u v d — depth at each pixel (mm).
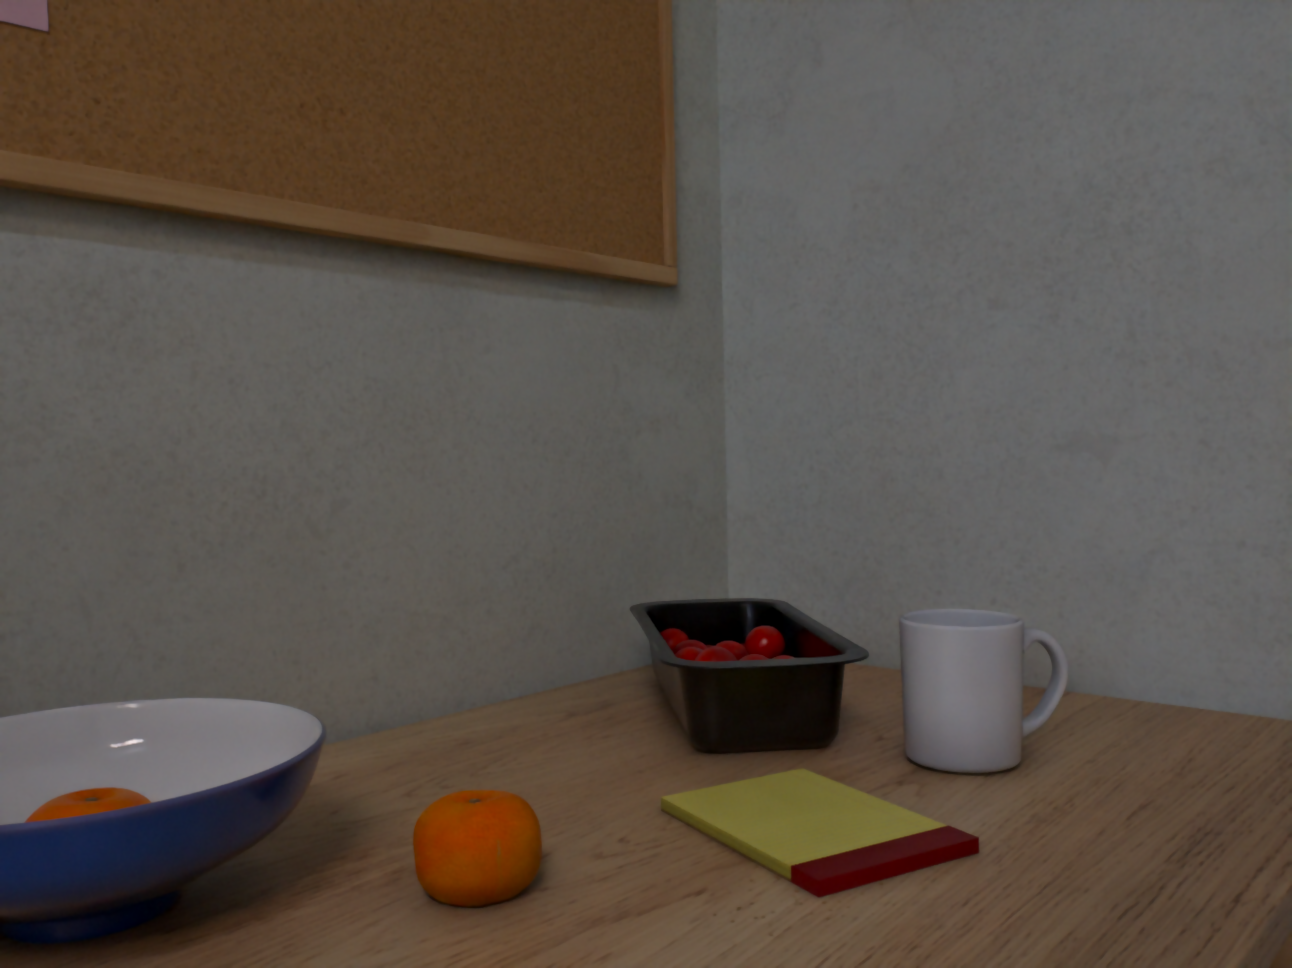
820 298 1108
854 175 1077
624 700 924
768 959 451
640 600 1089
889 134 1050
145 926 496
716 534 1182
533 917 496
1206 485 874
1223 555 868
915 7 1028
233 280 765
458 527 916
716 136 1183
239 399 769
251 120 760
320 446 817
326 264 821
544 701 927
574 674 1019
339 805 663
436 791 686
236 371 767
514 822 511
